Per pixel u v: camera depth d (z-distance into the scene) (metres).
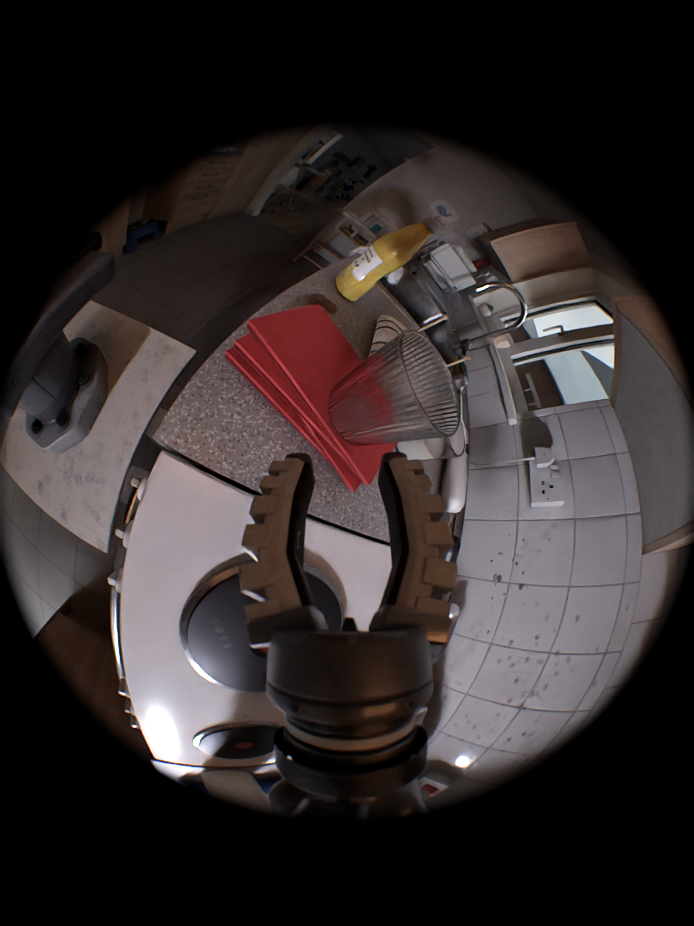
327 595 0.198
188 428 0.133
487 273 0.707
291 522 0.072
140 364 0.165
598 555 0.163
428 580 0.054
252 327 0.136
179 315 0.688
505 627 0.260
